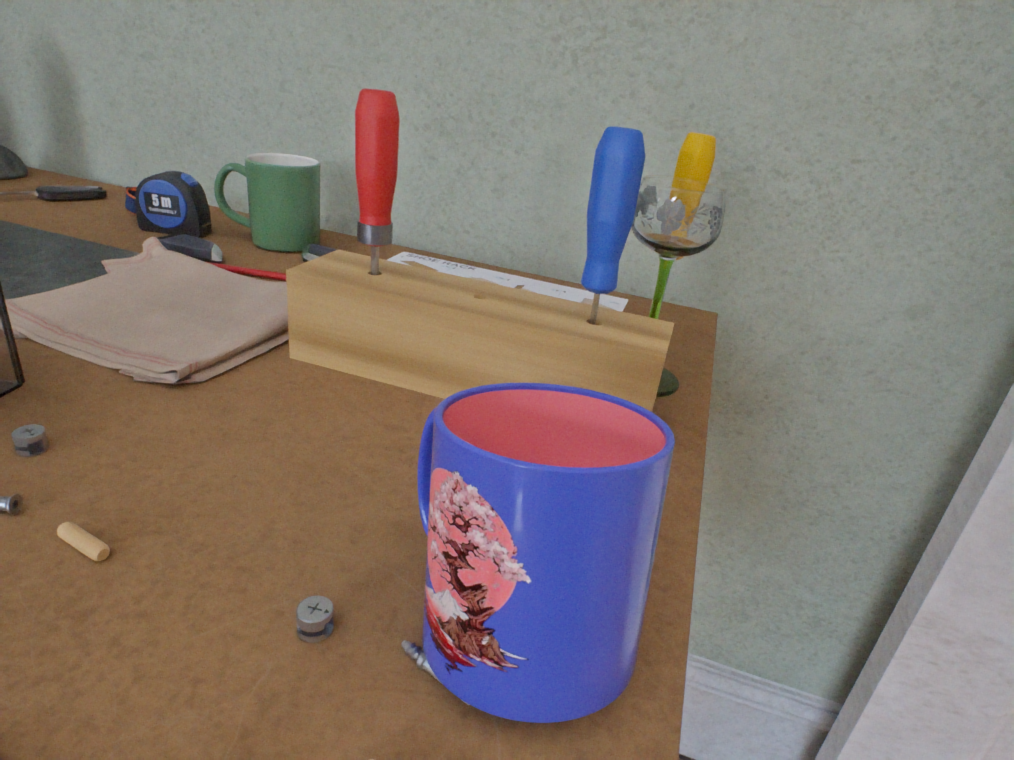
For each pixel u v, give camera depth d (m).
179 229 0.728
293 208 0.703
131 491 0.335
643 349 0.411
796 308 0.726
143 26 0.830
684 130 0.688
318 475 0.366
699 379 0.552
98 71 0.877
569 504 0.203
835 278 0.702
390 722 0.238
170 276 0.584
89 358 0.451
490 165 0.766
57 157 0.957
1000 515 0.571
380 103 0.420
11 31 0.893
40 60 0.898
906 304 0.691
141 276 0.574
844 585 0.847
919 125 0.624
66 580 0.278
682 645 0.288
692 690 0.970
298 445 0.391
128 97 0.879
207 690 0.241
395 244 0.846
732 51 0.646
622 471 0.204
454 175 0.784
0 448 0.353
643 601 0.240
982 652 0.629
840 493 0.798
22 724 0.221
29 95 0.927
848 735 0.721
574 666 0.224
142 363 0.443
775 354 0.754
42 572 0.281
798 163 0.668
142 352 0.460
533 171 0.754
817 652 0.902
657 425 0.250
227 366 0.461
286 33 0.777
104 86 0.883
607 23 0.670
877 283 0.691
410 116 0.772
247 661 0.254
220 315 0.527
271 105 0.820
